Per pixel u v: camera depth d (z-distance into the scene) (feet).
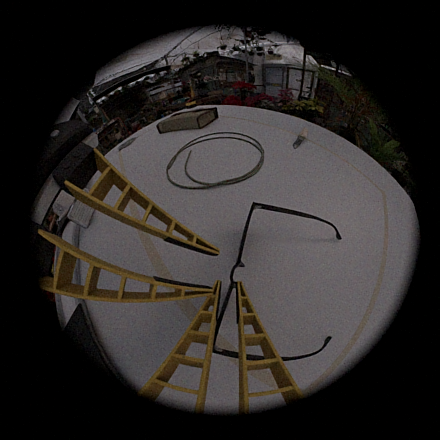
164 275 0.439
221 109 1.751
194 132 1.147
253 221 0.515
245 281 0.401
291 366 0.192
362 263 0.325
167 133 1.335
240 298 0.236
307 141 0.852
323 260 0.385
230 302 0.369
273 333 0.288
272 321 0.313
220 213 0.555
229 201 0.582
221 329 0.320
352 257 0.355
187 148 0.939
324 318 0.270
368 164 0.668
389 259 0.264
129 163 1.061
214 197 0.606
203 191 0.637
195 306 0.371
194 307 0.369
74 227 0.626
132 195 0.177
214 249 0.256
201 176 0.703
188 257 0.470
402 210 0.344
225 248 0.472
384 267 0.260
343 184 0.561
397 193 0.435
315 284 0.348
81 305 0.283
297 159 0.707
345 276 0.327
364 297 0.245
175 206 0.611
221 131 1.056
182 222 0.556
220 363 0.244
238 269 0.426
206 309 0.222
